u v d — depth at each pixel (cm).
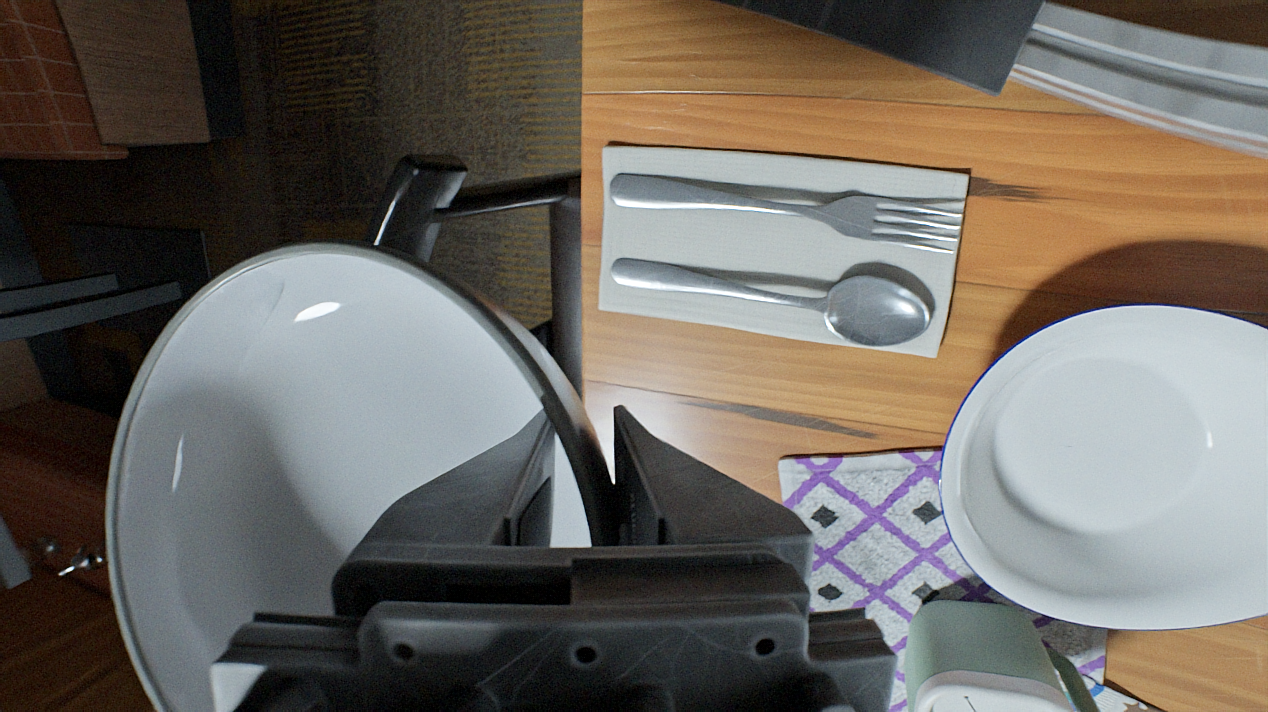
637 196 33.7
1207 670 31.5
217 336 16.8
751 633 5.9
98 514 149.8
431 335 17.0
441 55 113.6
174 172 153.8
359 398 17.7
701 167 32.3
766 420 36.2
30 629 153.3
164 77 115.5
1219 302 25.6
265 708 5.2
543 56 106.8
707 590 6.6
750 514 8.4
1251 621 29.8
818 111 29.4
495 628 5.7
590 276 37.1
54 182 177.1
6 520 177.7
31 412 192.7
